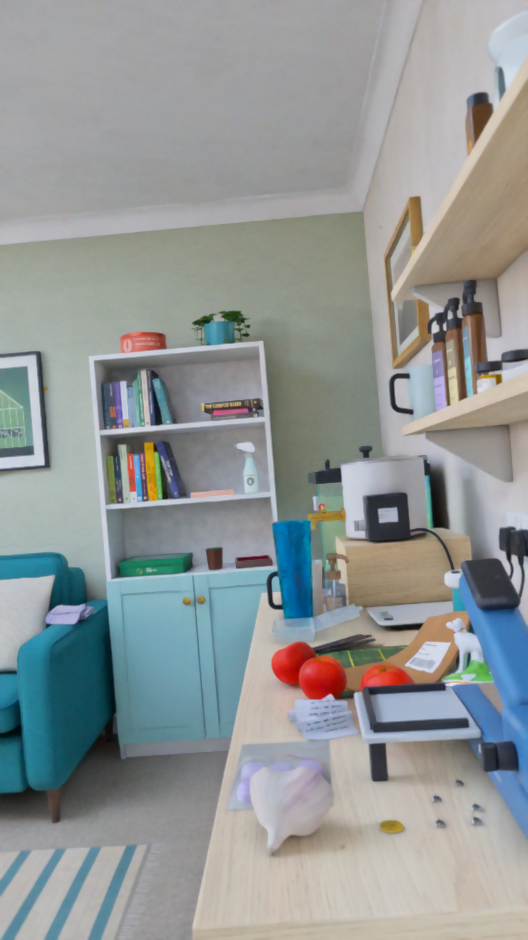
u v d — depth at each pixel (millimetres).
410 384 1351
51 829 2211
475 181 848
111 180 2689
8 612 2570
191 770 2581
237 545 3002
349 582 1479
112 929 1678
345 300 3011
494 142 748
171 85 2084
